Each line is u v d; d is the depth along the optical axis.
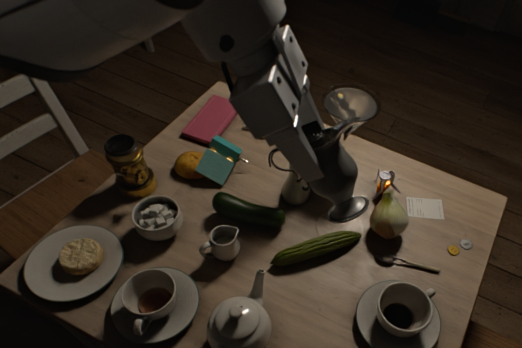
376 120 2.217
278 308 0.748
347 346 0.721
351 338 0.729
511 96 2.454
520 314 1.657
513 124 2.311
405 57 2.574
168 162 0.915
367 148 0.999
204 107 1.004
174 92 2.187
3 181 1.767
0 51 0.274
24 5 0.234
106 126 2.004
